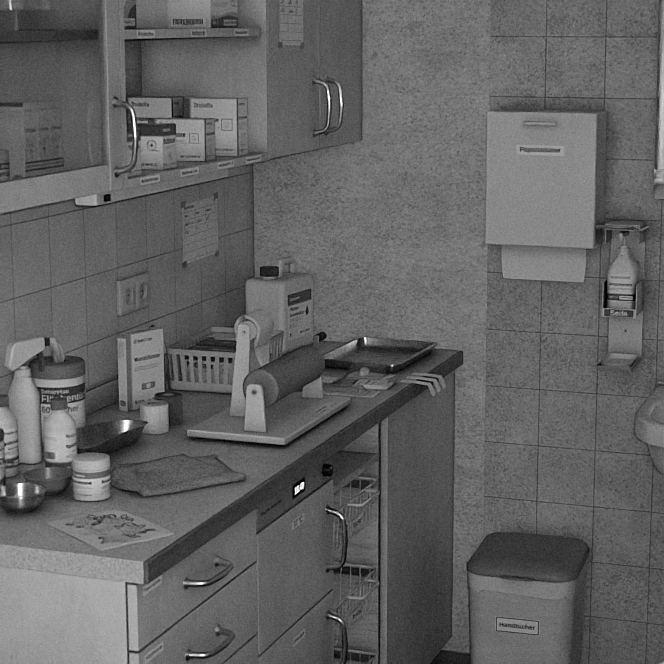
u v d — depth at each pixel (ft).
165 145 10.837
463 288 14.162
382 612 12.906
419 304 14.325
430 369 13.464
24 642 9.027
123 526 9.269
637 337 13.668
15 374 10.557
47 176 9.258
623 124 13.416
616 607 14.157
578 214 13.259
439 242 14.164
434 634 14.209
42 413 10.982
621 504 13.982
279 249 14.688
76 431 10.931
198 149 11.465
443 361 13.782
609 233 13.479
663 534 13.901
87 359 11.970
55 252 11.439
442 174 14.049
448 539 14.439
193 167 11.056
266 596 10.478
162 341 12.209
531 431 14.145
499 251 13.964
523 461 14.217
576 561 13.444
